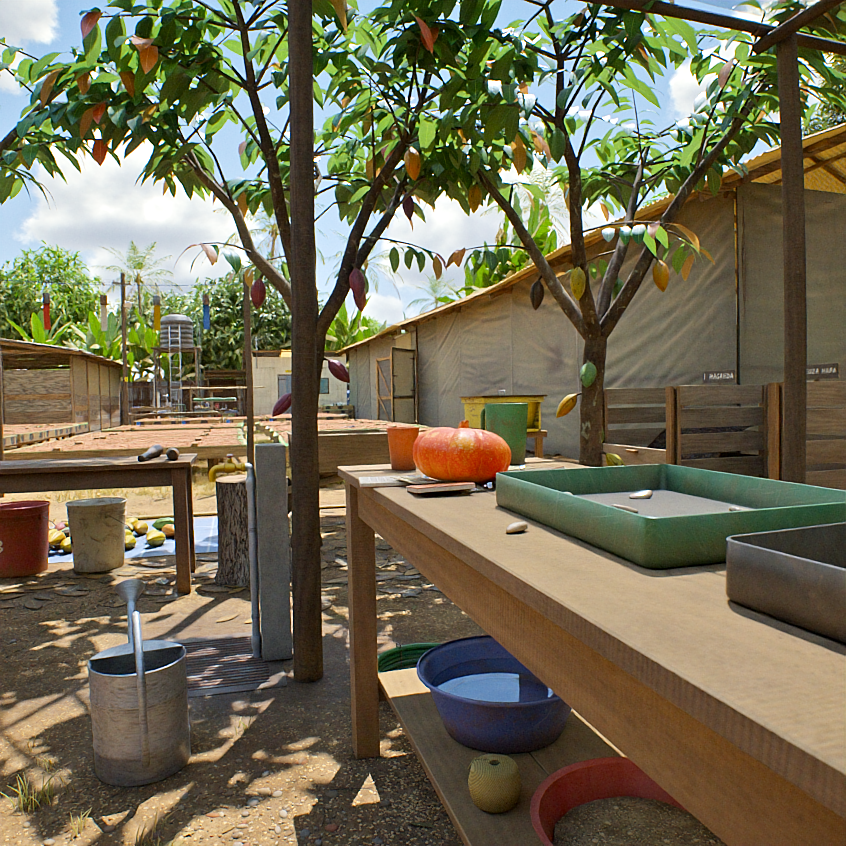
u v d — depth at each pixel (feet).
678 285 22.110
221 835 4.293
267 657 7.321
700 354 21.121
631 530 2.072
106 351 104.293
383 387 63.418
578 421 28.986
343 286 12.529
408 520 3.241
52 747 5.428
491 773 3.488
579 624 1.628
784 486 2.703
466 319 42.433
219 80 10.641
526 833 3.319
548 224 84.917
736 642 1.394
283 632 7.364
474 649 4.972
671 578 1.906
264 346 120.742
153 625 8.568
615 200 17.118
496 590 2.432
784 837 1.128
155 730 4.932
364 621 5.246
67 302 142.259
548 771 3.892
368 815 4.523
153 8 9.504
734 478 3.001
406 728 4.476
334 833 4.327
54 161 13.503
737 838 1.242
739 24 8.355
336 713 6.075
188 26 10.025
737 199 19.304
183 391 95.904
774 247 19.722
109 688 4.841
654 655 1.340
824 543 1.795
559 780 3.248
